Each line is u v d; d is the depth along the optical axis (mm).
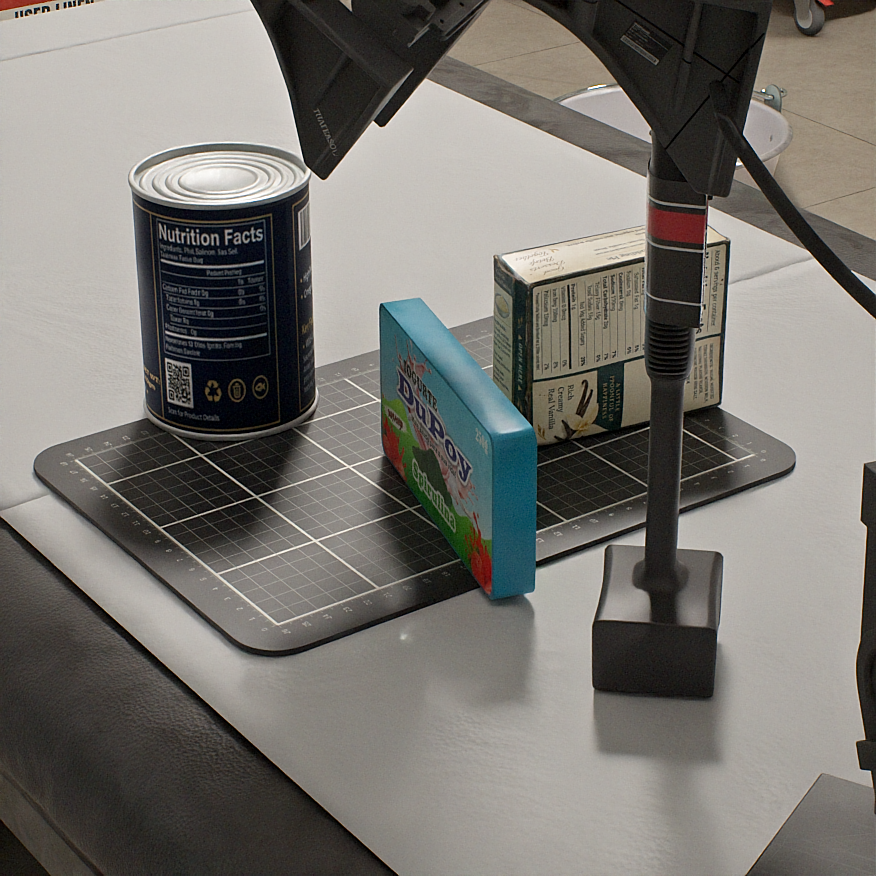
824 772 877
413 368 1037
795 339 1223
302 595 990
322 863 844
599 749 892
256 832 864
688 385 1127
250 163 1121
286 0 977
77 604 1002
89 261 1325
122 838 907
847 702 919
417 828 851
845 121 4126
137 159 1473
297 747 898
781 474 1086
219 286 1082
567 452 1104
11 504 1073
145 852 894
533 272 1075
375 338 1228
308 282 1116
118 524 1046
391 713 916
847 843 766
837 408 1150
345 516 1051
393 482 1079
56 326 1246
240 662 951
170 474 1088
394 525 1043
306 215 1101
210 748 908
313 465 1095
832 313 1252
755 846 837
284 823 865
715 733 901
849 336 1226
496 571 973
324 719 914
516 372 1092
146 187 1095
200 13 1752
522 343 1080
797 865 756
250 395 1109
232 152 1135
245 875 853
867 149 3998
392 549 1024
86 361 1206
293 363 1117
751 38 794
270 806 874
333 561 1015
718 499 1067
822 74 4360
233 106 1561
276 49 993
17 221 1381
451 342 1029
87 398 1167
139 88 1597
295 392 1124
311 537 1034
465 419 978
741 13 793
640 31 802
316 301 1272
